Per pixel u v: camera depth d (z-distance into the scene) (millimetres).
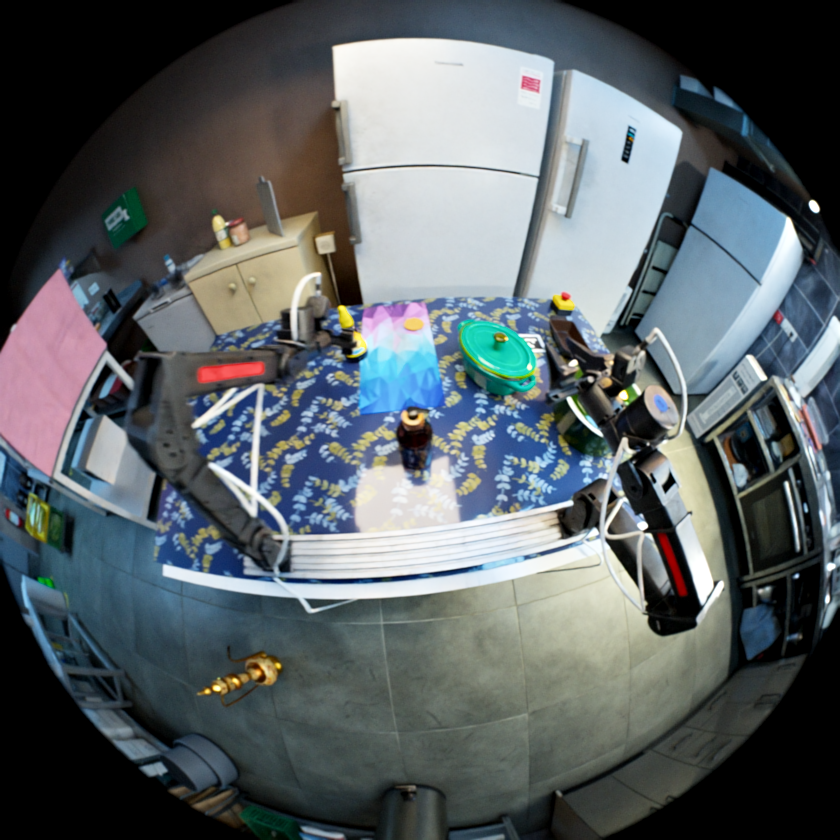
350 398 709
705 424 1356
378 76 315
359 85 338
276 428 661
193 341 1162
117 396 1294
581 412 552
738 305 822
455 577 495
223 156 689
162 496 538
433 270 1037
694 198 861
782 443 736
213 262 826
